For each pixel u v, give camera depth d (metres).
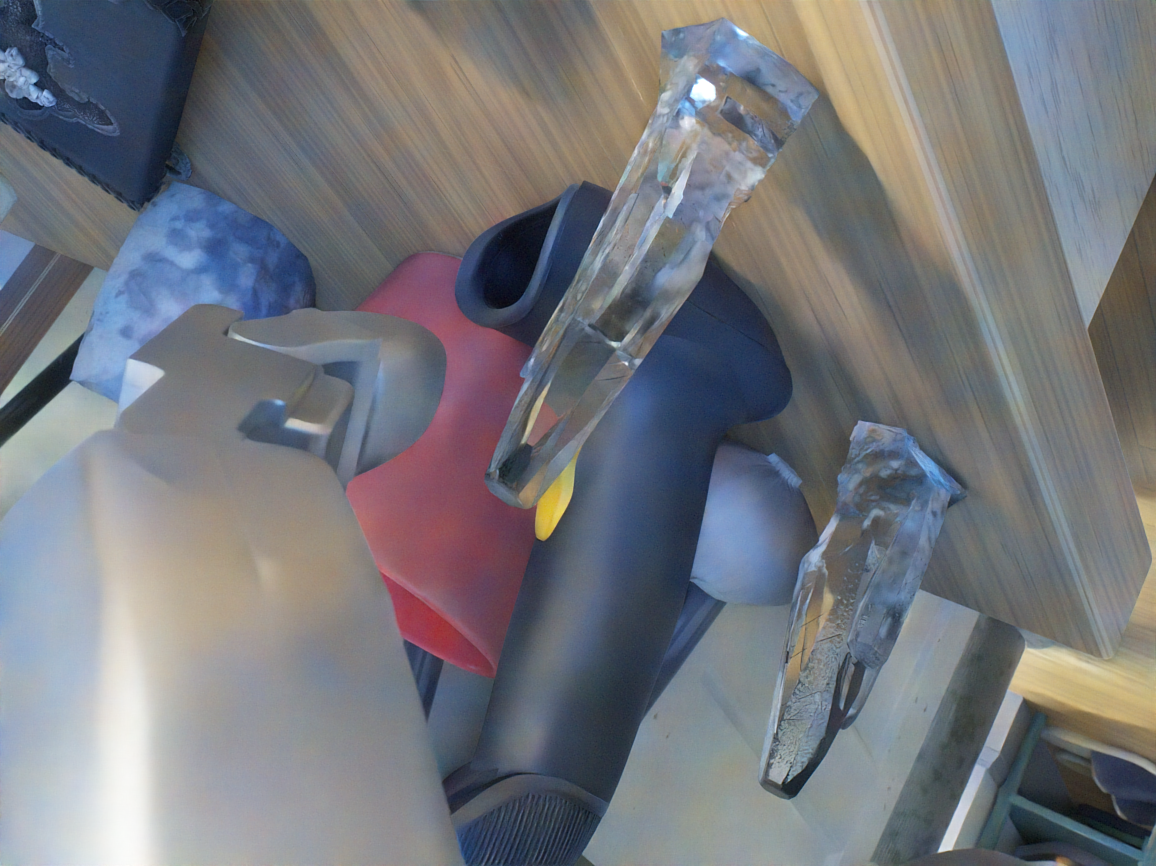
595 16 0.334
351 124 0.456
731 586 0.458
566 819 0.352
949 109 0.312
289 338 0.230
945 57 0.306
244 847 0.126
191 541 0.153
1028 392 0.374
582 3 0.333
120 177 0.541
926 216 0.326
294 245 0.579
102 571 0.148
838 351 0.401
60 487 0.166
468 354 0.467
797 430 0.459
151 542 0.152
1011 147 0.339
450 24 0.373
